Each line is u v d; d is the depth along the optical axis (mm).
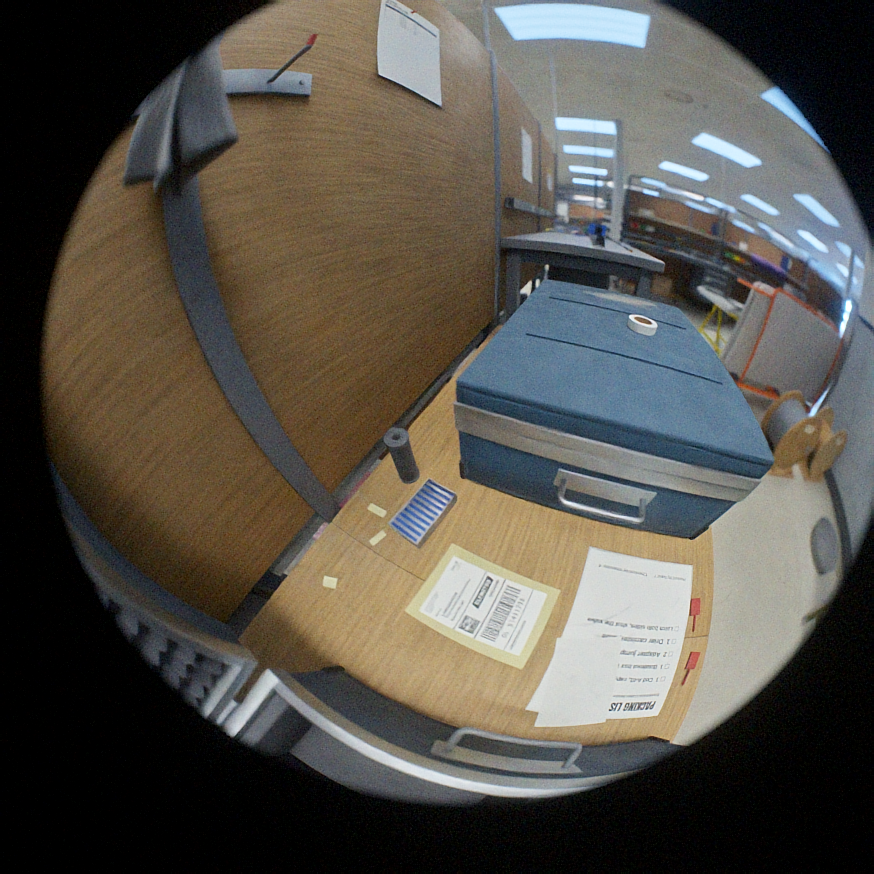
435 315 588
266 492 259
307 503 332
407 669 179
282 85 92
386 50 154
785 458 668
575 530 349
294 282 252
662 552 281
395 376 500
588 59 862
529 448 318
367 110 219
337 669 147
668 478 240
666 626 174
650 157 3162
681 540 286
